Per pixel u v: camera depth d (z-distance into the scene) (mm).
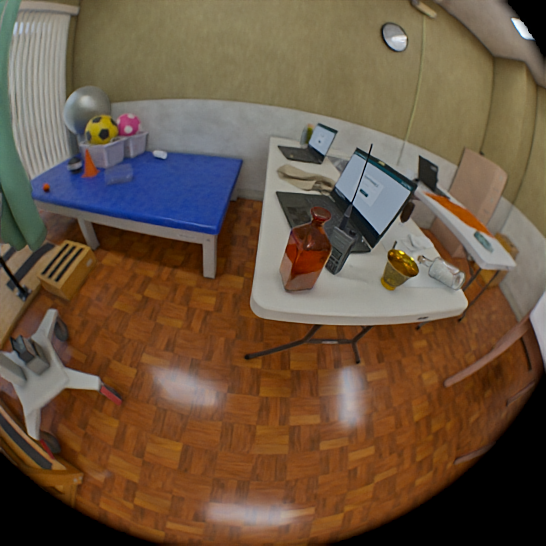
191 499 207
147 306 1060
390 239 624
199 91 1728
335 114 1709
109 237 1498
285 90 1654
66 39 1128
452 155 1625
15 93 839
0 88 235
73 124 1410
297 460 417
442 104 1351
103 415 471
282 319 401
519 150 718
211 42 1449
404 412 510
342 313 378
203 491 260
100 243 1420
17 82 822
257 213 2059
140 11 1215
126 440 404
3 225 457
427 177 1361
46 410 327
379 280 461
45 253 1145
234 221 1900
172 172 1583
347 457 382
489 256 568
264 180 2171
